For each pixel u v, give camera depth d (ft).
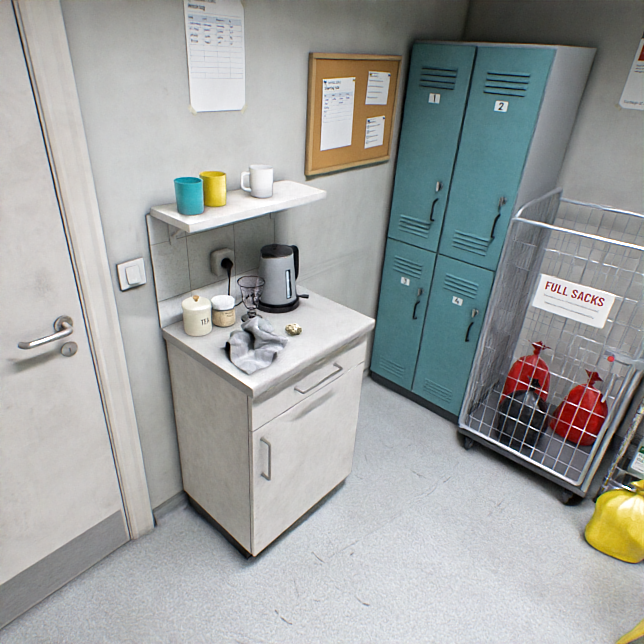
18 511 5.069
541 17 7.087
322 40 5.747
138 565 6.192
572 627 5.829
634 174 6.973
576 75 6.551
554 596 6.140
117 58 4.163
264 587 6.024
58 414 4.984
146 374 5.644
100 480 5.713
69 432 5.159
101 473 5.685
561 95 6.426
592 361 8.247
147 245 5.026
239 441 5.244
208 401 5.414
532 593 6.155
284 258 5.706
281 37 5.307
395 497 7.318
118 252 4.818
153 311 5.387
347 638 5.569
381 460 7.952
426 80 6.888
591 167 7.292
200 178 4.842
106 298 4.834
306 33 5.537
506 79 6.193
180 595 5.891
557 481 7.256
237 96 5.156
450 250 7.538
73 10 3.809
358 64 6.257
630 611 6.042
